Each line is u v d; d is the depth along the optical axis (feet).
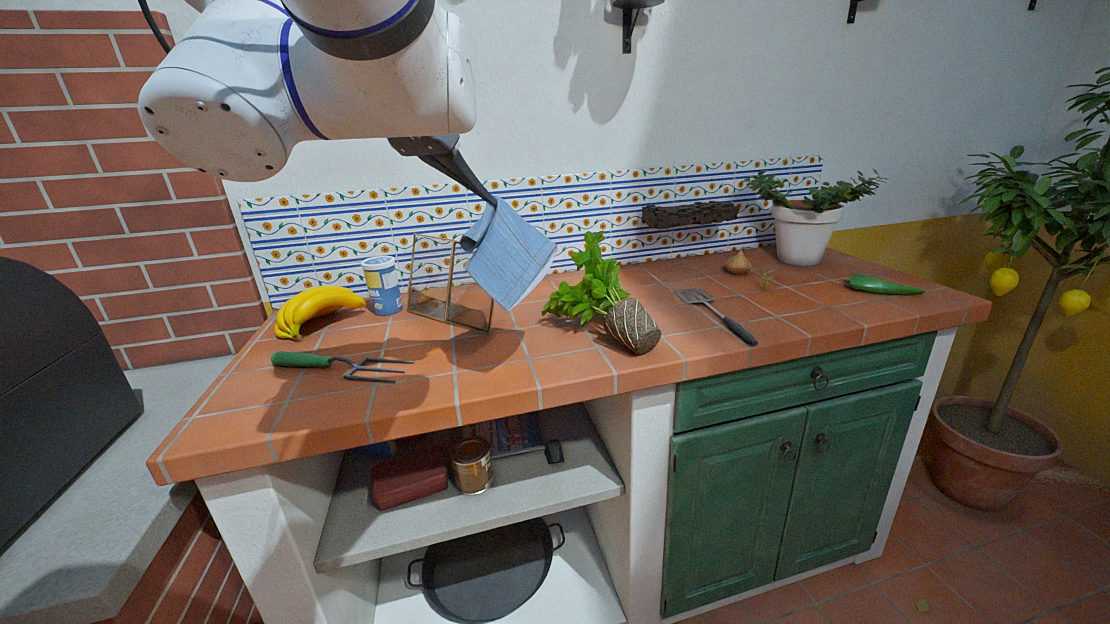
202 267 3.429
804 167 4.610
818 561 4.135
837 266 4.171
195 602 2.495
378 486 3.198
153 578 2.222
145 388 3.297
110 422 2.712
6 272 2.221
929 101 4.778
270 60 1.164
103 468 2.528
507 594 4.080
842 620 4.011
